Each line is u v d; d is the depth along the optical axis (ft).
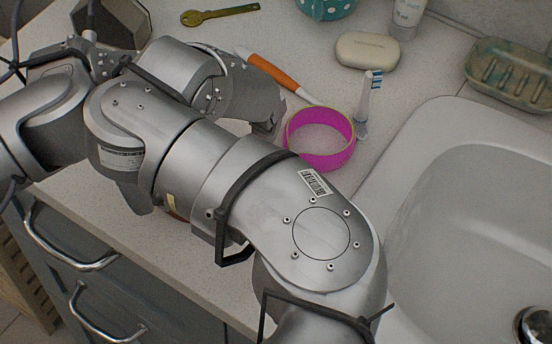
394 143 2.391
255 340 2.126
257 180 1.266
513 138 2.410
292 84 2.546
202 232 1.307
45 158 1.551
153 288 2.635
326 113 2.445
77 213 2.277
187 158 1.301
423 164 2.349
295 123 2.453
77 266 2.388
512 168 2.457
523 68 2.622
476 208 2.650
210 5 2.808
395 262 2.489
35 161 1.494
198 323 2.516
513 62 2.634
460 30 2.752
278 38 2.714
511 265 2.604
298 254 1.203
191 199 1.303
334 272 1.197
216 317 2.333
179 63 1.437
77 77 1.547
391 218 2.239
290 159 1.312
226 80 1.563
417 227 2.572
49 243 2.434
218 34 2.721
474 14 2.686
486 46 2.650
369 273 1.228
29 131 1.494
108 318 3.529
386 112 2.522
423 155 2.367
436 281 2.557
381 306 1.239
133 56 1.876
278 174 1.278
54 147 1.514
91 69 1.621
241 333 2.298
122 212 2.280
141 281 2.663
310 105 2.404
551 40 2.576
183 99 1.402
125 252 2.267
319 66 2.638
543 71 2.604
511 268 2.599
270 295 1.178
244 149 1.302
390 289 2.472
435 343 2.010
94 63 1.630
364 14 2.793
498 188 2.554
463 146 2.417
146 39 2.672
